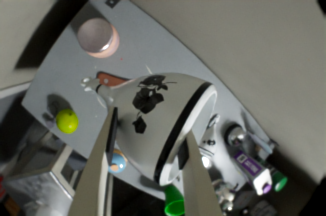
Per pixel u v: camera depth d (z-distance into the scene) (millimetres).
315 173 349
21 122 946
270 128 493
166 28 464
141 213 1113
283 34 146
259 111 458
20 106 799
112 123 90
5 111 619
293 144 394
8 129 751
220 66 419
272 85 269
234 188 466
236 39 249
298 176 647
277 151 670
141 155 93
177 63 479
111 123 90
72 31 417
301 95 200
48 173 447
